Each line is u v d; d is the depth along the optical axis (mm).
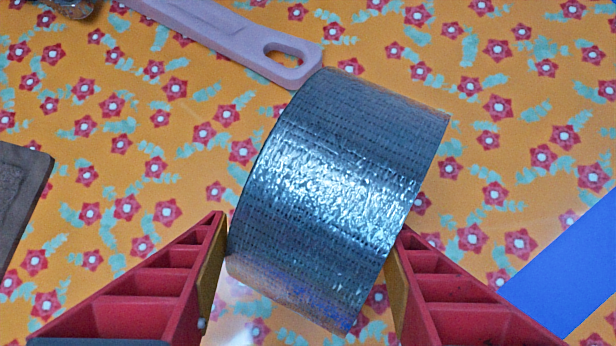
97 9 271
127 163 241
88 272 226
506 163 224
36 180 238
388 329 207
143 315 108
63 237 232
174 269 119
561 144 224
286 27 256
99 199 236
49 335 97
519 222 215
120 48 261
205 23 241
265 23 258
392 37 249
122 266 225
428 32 248
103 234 231
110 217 233
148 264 122
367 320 208
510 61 239
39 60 264
